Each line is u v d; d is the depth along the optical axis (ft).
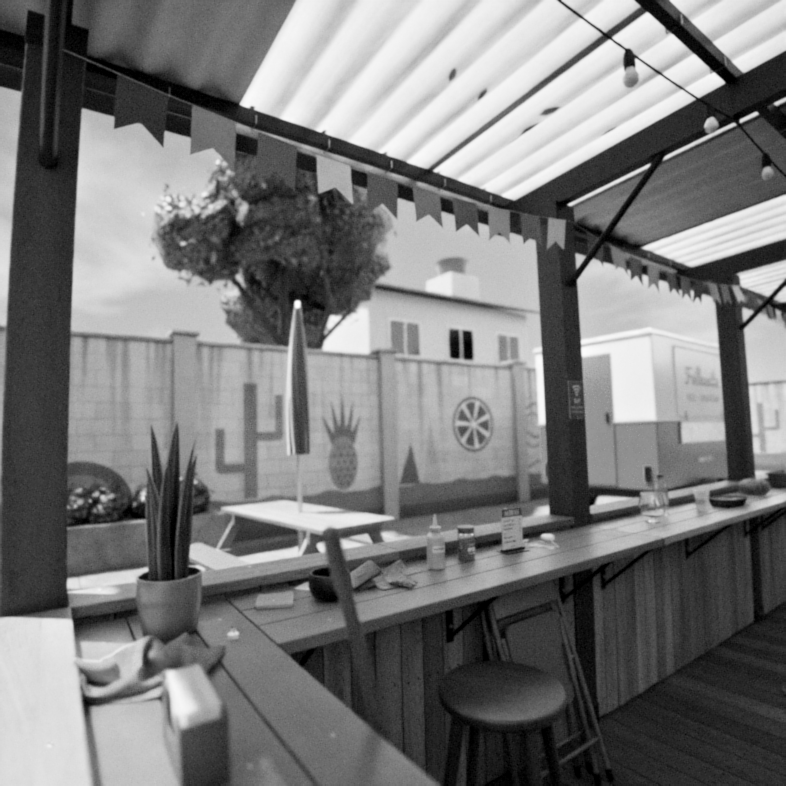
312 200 26.161
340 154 7.286
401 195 8.760
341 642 5.307
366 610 4.238
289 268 34.229
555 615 6.734
